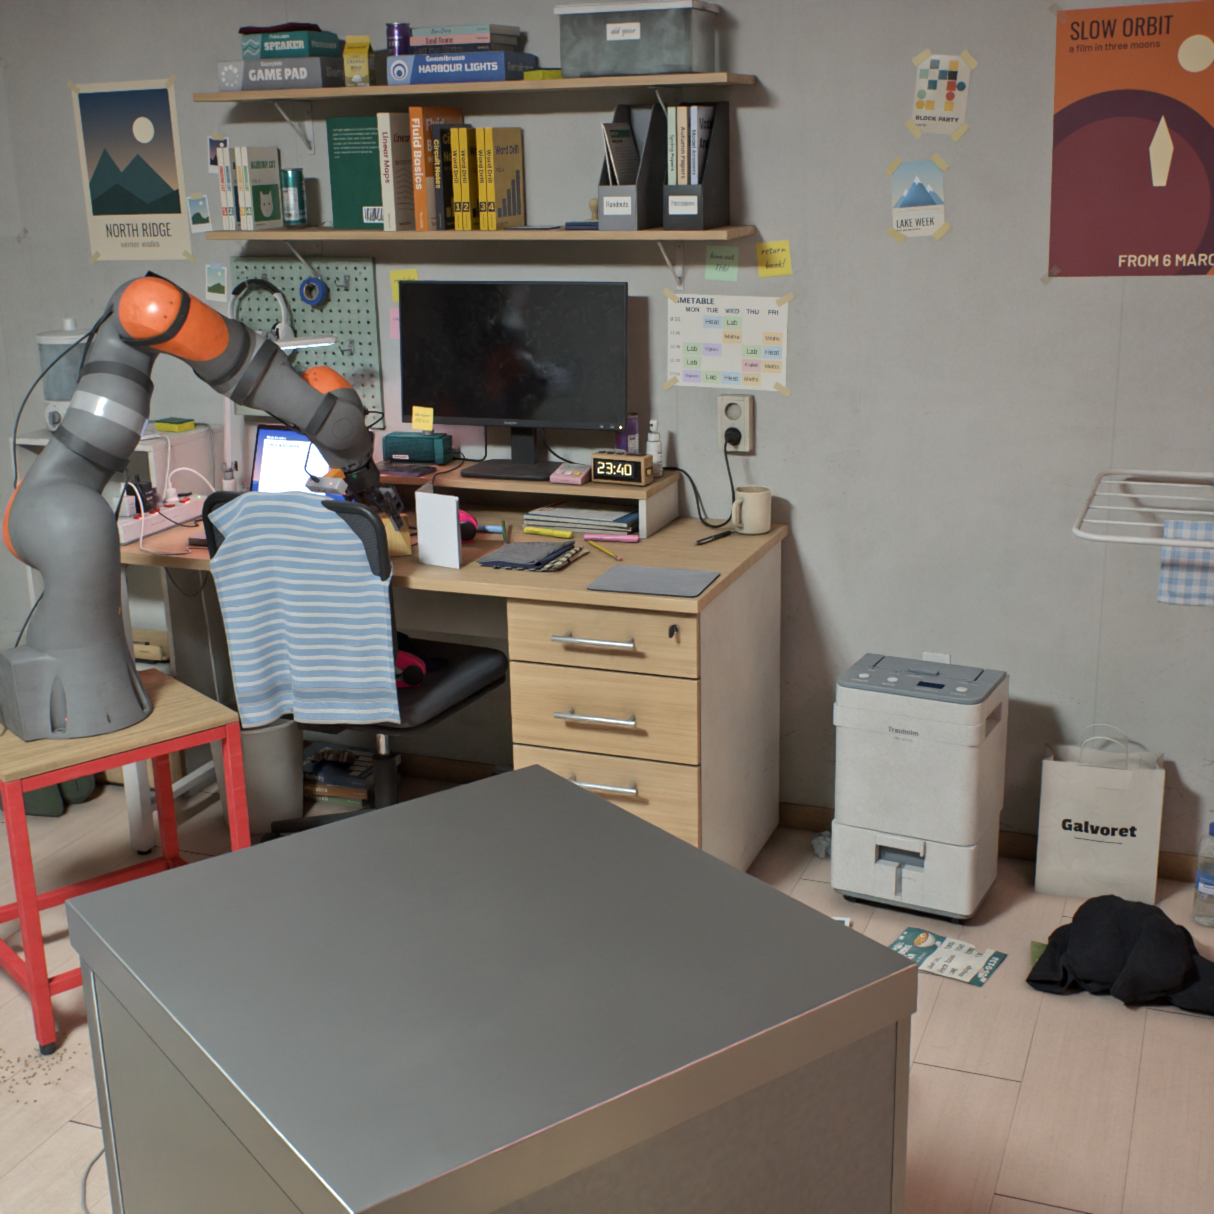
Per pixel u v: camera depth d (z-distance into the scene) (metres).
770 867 3.516
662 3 3.114
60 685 2.845
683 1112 1.361
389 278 3.712
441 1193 1.220
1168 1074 2.715
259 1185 1.337
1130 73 3.022
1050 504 3.299
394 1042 1.396
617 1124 1.317
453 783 4.018
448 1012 1.442
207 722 2.919
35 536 2.770
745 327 3.431
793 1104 1.454
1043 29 3.058
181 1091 1.469
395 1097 1.316
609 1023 1.418
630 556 3.262
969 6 3.095
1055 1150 2.520
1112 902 3.020
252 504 3.109
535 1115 1.287
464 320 3.520
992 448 3.311
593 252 3.513
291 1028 1.422
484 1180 1.243
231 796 2.991
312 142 3.685
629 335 3.535
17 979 2.879
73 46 3.852
